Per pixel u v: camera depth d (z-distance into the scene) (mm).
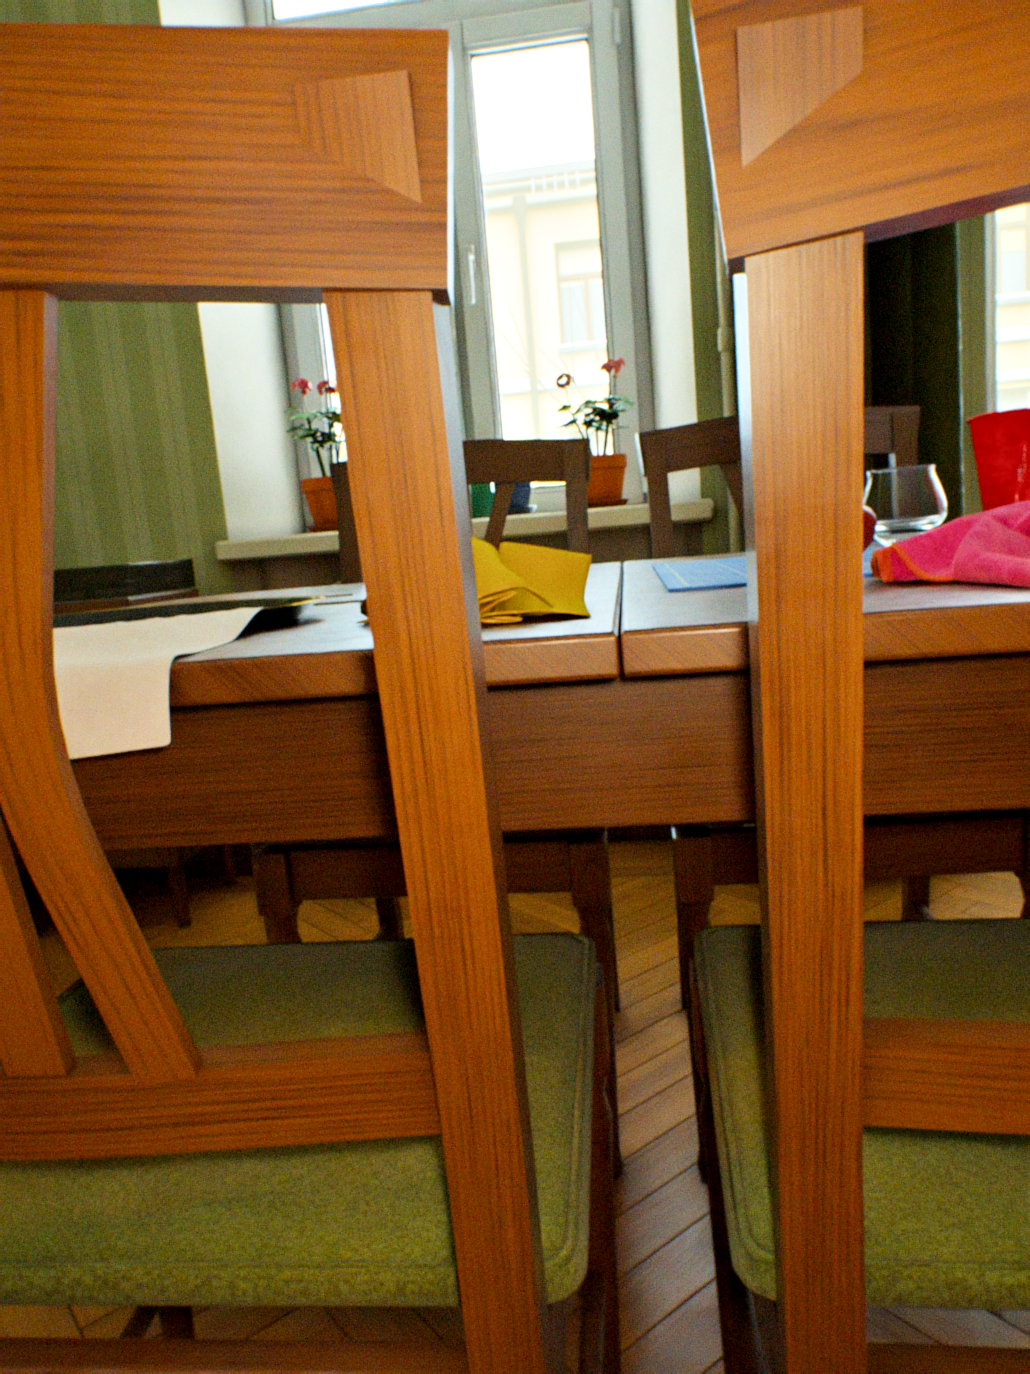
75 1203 509
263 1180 510
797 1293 395
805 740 323
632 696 561
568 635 477
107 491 2376
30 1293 469
